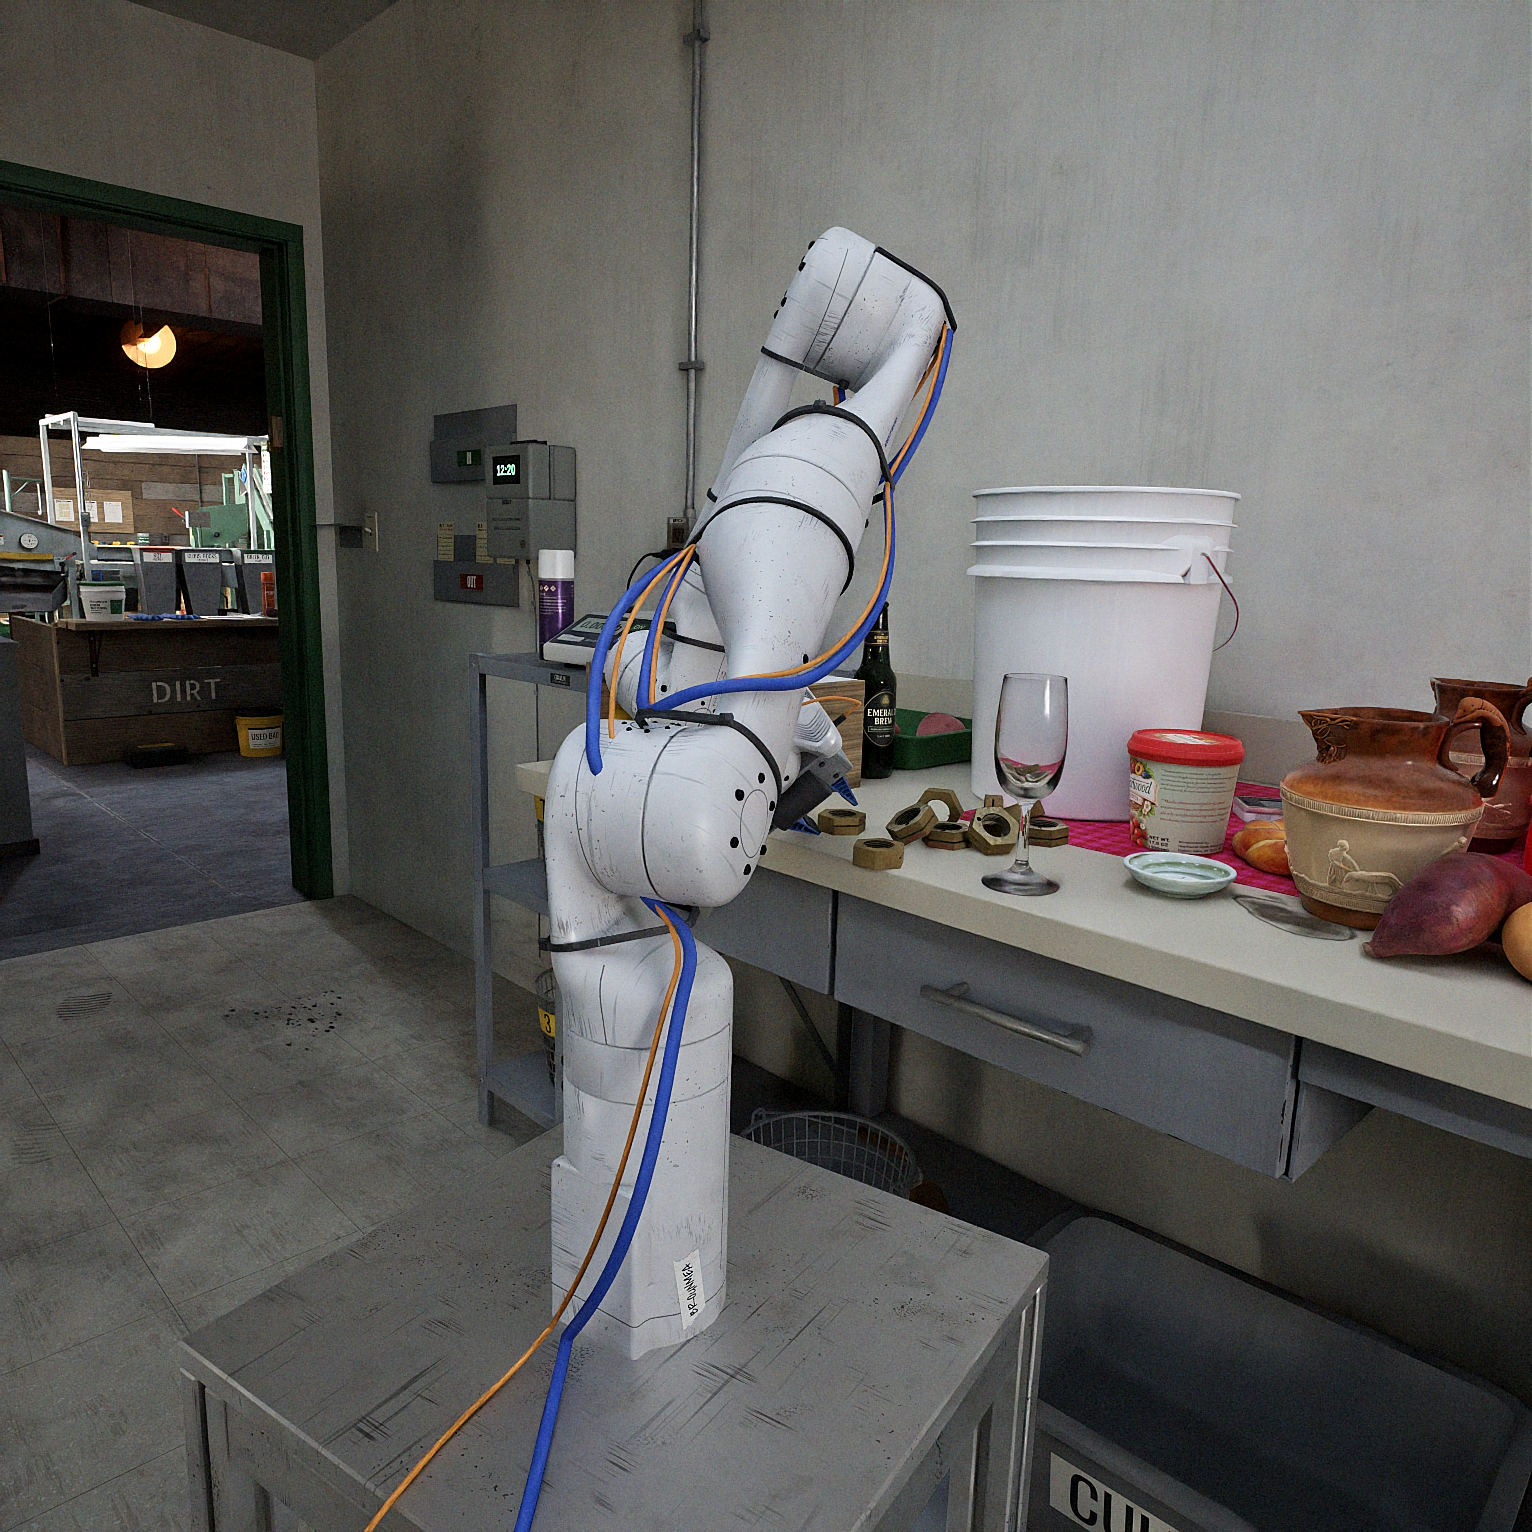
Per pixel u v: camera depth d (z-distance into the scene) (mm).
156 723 6063
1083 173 1634
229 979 3065
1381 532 1402
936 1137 2003
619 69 2351
